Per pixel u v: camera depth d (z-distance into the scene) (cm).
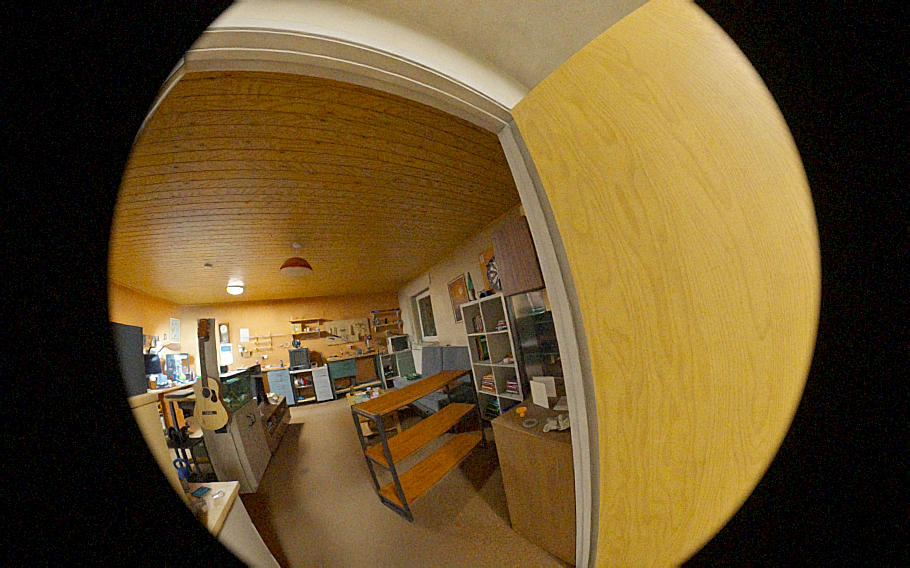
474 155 143.9
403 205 190.6
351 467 147.2
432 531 77.8
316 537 60.4
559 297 58.0
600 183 43.3
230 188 94.7
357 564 48.5
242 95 49.2
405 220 219.3
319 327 443.0
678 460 25.2
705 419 23.1
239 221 129.4
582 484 47.3
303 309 430.8
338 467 144.9
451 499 106.4
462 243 318.8
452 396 230.8
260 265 220.2
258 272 238.0
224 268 190.5
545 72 80.8
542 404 89.5
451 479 129.5
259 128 70.1
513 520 72.7
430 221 234.0
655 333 34.8
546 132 53.2
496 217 256.1
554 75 47.2
